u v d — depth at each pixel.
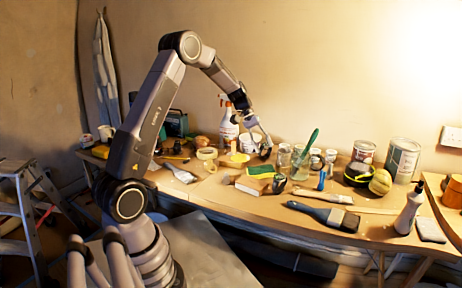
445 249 0.399
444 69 0.644
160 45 0.480
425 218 0.501
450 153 0.724
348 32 0.834
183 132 1.285
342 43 0.865
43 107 1.614
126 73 1.568
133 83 1.564
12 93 1.278
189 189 0.802
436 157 0.772
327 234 0.566
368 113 0.911
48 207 1.328
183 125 1.275
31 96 1.469
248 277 0.601
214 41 1.155
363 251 1.130
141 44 1.405
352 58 0.867
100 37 1.492
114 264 0.154
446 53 0.622
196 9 1.134
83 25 1.674
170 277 0.503
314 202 0.699
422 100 0.749
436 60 0.651
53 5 1.401
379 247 0.496
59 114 1.791
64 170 1.909
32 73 1.426
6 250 0.876
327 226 0.588
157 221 1.498
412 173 0.698
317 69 0.961
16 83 1.295
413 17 0.643
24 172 0.923
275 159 1.010
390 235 0.503
